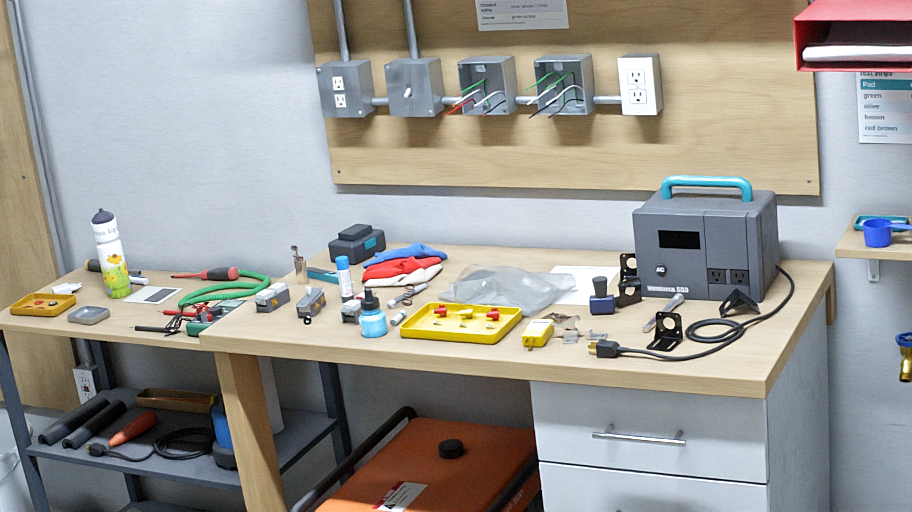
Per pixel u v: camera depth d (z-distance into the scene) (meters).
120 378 3.677
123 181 3.423
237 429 2.808
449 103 2.891
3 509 3.563
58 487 3.967
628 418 2.387
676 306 2.561
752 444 2.299
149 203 3.409
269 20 3.064
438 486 2.856
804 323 2.462
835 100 2.572
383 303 2.760
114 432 3.392
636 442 2.347
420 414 3.266
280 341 2.634
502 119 2.876
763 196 2.573
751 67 2.602
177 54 3.210
